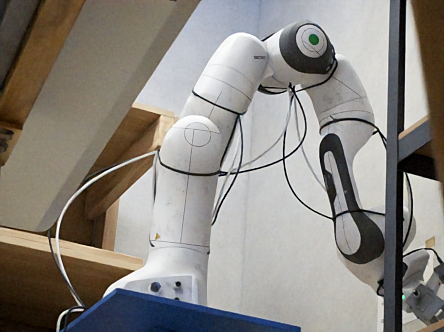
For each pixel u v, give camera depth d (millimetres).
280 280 3716
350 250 2520
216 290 3924
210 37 4248
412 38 3331
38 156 1236
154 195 2460
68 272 3210
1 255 3132
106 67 1067
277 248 3786
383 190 3280
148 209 3925
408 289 2508
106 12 989
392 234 2255
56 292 3354
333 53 2585
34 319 3572
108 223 3730
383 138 2618
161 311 2183
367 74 3516
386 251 2261
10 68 994
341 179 2542
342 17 3751
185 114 2505
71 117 1155
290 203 3777
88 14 994
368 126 2599
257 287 3852
